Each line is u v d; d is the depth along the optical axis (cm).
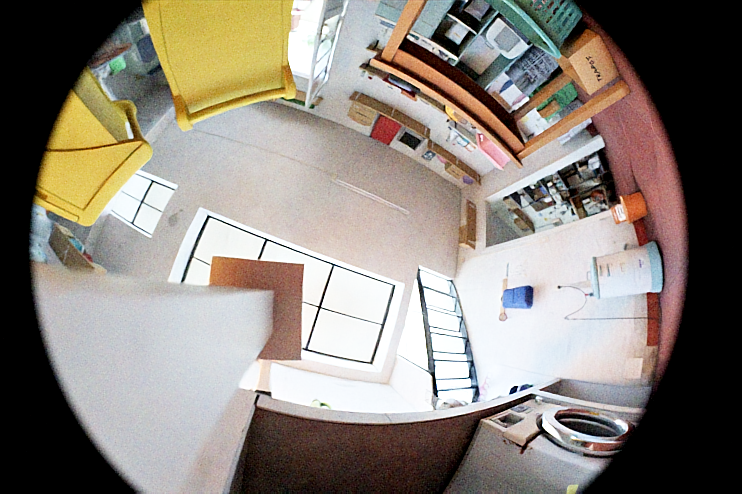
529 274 161.2
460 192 341.7
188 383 5.8
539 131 160.2
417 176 309.3
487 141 77.7
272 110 249.1
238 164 214.5
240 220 202.9
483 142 80.0
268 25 49.2
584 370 66.1
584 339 78.5
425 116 226.3
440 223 301.6
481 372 169.3
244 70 69.1
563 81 37.9
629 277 42.5
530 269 161.7
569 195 180.3
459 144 236.6
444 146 265.7
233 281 36.1
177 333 5.9
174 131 184.6
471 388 156.4
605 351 55.2
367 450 35.2
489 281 216.7
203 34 34.3
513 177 216.2
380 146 298.7
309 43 509.6
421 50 63.4
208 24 31.0
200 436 5.0
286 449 29.5
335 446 33.4
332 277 256.4
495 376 149.4
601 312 71.2
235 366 13.1
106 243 119.8
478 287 232.0
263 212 214.4
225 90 74.0
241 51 56.4
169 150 178.8
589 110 28.5
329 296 250.3
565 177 189.5
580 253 105.9
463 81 71.9
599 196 152.6
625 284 45.4
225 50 50.3
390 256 256.6
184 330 6.6
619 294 50.9
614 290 54.1
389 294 277.2
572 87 68.3
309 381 163.8
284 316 38.2
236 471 13.3
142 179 178.0
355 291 262.6
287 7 42.3
